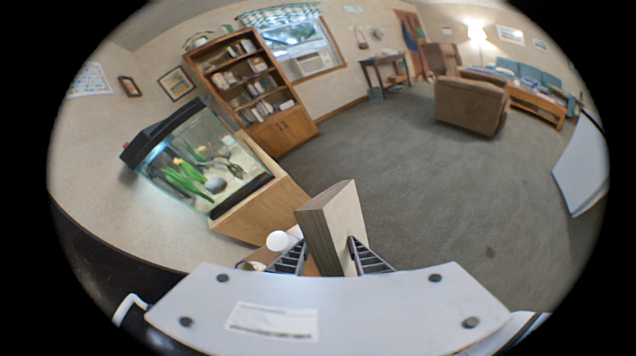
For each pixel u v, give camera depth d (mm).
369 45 1885
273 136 1706
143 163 331
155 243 274
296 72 1760
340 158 1607
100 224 118
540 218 498
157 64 713
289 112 1639
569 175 341
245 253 680
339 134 1930
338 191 148
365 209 1133
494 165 958
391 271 83
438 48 835
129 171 329
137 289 58
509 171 859
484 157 1047
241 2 619
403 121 1745
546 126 838
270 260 494
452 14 1066
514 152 929
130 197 283
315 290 51
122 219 206
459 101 1093
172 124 294
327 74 1940
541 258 316
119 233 168
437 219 895
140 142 253
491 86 744
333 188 167
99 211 132
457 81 944
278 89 1450
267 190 568
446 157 1200
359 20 1462
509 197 743
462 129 1356
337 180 1414
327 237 109
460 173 1050
